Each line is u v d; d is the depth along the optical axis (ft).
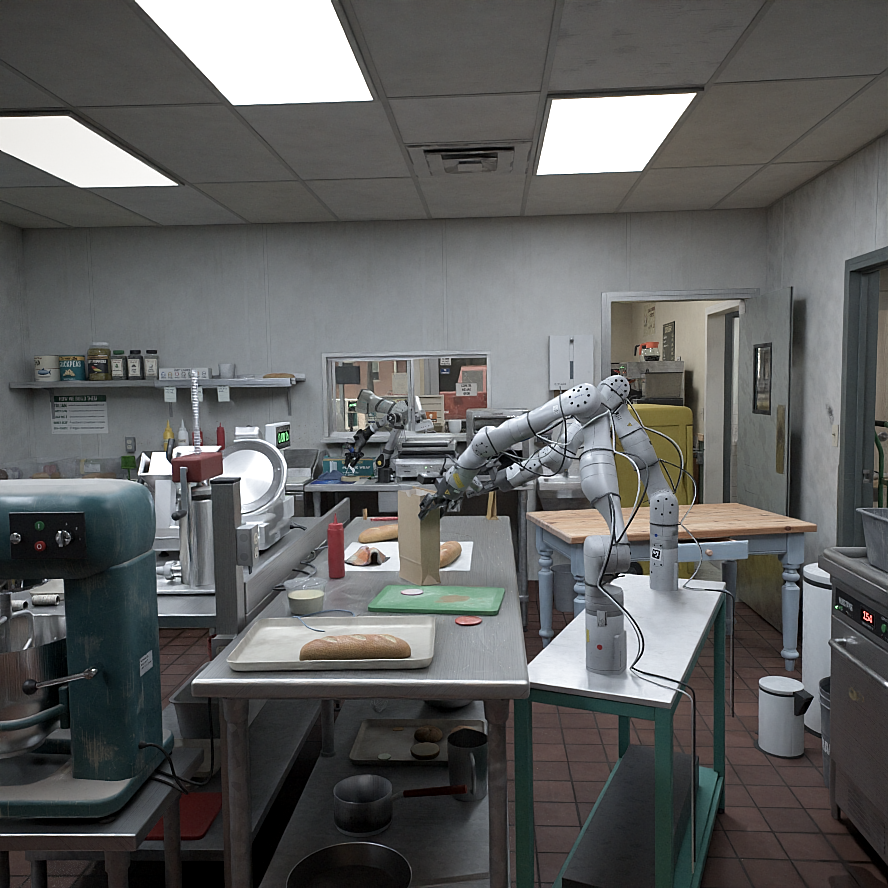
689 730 11.737
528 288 18.120
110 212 17.000
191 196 15.620
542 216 17.971
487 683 5.630
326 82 9.665
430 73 9.584
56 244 18.682
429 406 30.103
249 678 5.766
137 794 6.458
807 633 11.608
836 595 8.977
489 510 12.147
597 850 7.368
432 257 18.192
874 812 8.347
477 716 10.293
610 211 17.636
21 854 8.996
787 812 9.548
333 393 18.723
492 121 11.374
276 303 18.489
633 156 13.111
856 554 9.125
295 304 18.465
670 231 17.836
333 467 17.556
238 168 13.640
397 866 7.032
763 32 8.674
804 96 10.679
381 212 17.295
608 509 6.677
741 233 17.750
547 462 8.821
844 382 13.810
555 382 17.879
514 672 5.786
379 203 16.424
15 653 6.152
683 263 17.875
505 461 16.878
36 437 19.088
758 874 8.386
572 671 6.606
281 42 8.534
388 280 18.293
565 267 18.034
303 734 10.099
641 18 8.249
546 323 18.160
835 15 8.329
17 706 6.190
